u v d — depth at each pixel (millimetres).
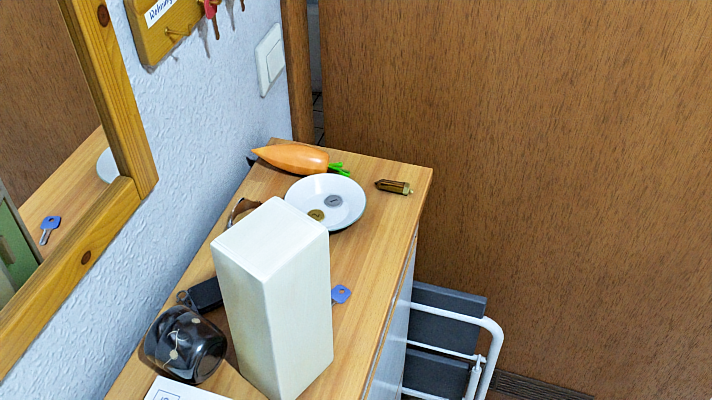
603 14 840
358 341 692
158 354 624
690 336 1201
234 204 844
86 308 608
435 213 1199
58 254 537
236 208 809
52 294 526
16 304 499
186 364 613
